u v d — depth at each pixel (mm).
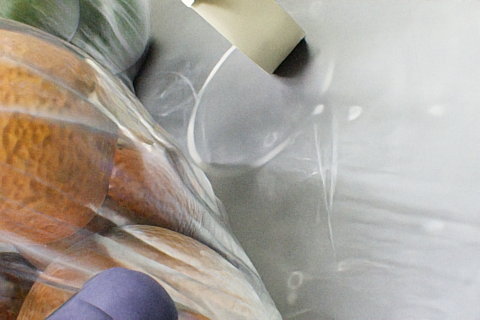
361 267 178
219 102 265
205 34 302
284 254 200
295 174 214
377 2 228
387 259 173
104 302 66
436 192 173
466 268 156
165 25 336
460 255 159
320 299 182
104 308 66
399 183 183
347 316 173
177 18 330
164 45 325
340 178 199
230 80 268
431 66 196
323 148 211
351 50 225
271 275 199
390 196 183
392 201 181
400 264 169
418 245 169
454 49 193
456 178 171
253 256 208
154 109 299
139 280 70
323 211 198
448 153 176
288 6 266
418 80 197
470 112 178
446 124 182
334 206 195
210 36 298
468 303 151
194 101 279
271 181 220
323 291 182
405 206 178
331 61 230
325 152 209
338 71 225
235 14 213
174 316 70
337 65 227
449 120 181
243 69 265
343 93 217
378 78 209
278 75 247
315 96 226
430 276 162
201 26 308
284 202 211
